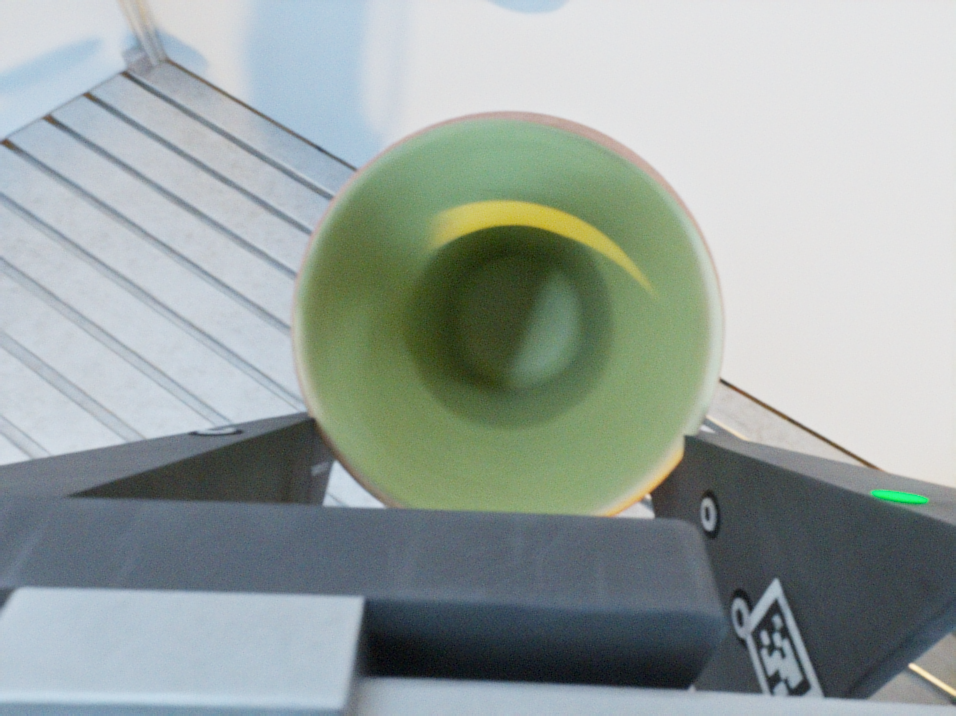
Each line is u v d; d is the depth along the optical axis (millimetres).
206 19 572
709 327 117
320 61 522
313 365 128
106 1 595
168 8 594
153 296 511
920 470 467
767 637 82
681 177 400
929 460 455
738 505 93
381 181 124
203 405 478
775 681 80
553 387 212
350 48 490
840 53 300
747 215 392
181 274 523
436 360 193
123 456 72
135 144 594
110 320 495
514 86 424
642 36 348
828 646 69
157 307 519
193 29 595
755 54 321
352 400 136
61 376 471
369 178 122
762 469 86
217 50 597
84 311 497
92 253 527
